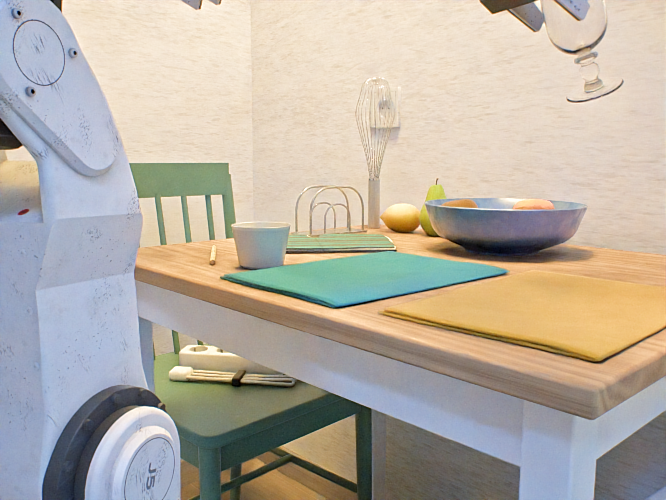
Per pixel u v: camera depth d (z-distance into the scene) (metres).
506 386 0.467
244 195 1.789
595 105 1.078
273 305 0.663
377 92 1.419
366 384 0.625
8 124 0.432
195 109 1.654
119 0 1.487
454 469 1.375
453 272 0.802
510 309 0.614
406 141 1.384
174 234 1.652
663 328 0.564
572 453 0.461
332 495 1.664
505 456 0.516
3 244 0.488
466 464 1.350
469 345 0.511
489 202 1.133
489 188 1.244
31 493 0.506
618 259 0.942
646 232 1.038
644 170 1.030
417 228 1.337
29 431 0.510
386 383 0.605
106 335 0.555
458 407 0.546
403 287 0.715
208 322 0.829
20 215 0.485
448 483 1.391
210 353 1.297
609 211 1.078
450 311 0.593
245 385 1.234
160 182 1.422
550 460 0.473
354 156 1.503
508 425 0.511
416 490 1.462
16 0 0.413
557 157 1.136
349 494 1.615
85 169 0.478
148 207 1.594
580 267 0.873
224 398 1.167
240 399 1.163
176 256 0.955
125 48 1.509
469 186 1.277
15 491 0.514
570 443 0.460
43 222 0.466
